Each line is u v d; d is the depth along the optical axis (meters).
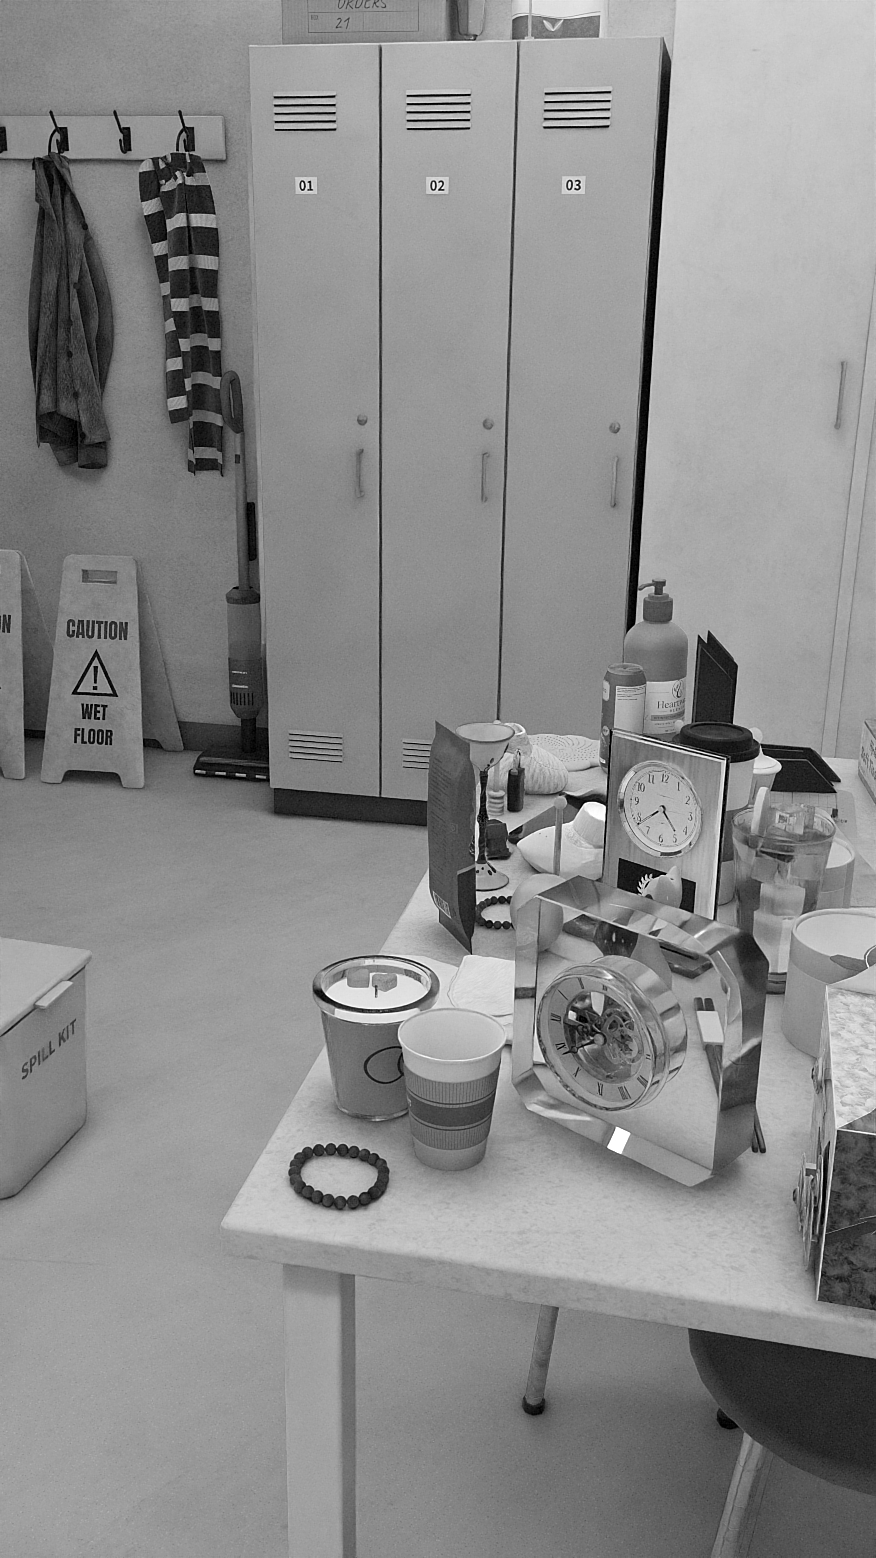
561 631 3.307
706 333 3.035
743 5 2.832
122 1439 1.638
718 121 2.904
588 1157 0.939
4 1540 1.507
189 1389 1.712
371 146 3.061
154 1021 2.583
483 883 1.372
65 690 3.841
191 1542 1.505
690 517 3.162
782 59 2.847
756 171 2.918
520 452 3.197
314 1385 0.929
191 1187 2.099
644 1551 1.503
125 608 3.806
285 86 3.060
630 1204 0.891
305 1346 0.920
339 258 3.148
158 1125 2.256
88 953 2.179
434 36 3.068
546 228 3.037
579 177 2.991
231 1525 1.526
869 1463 1.050
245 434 3.834
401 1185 0.906
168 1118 2.276
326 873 3.273
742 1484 1.167
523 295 3.089
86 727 3.838
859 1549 1.512
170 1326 1.816
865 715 3.219
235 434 3.708
